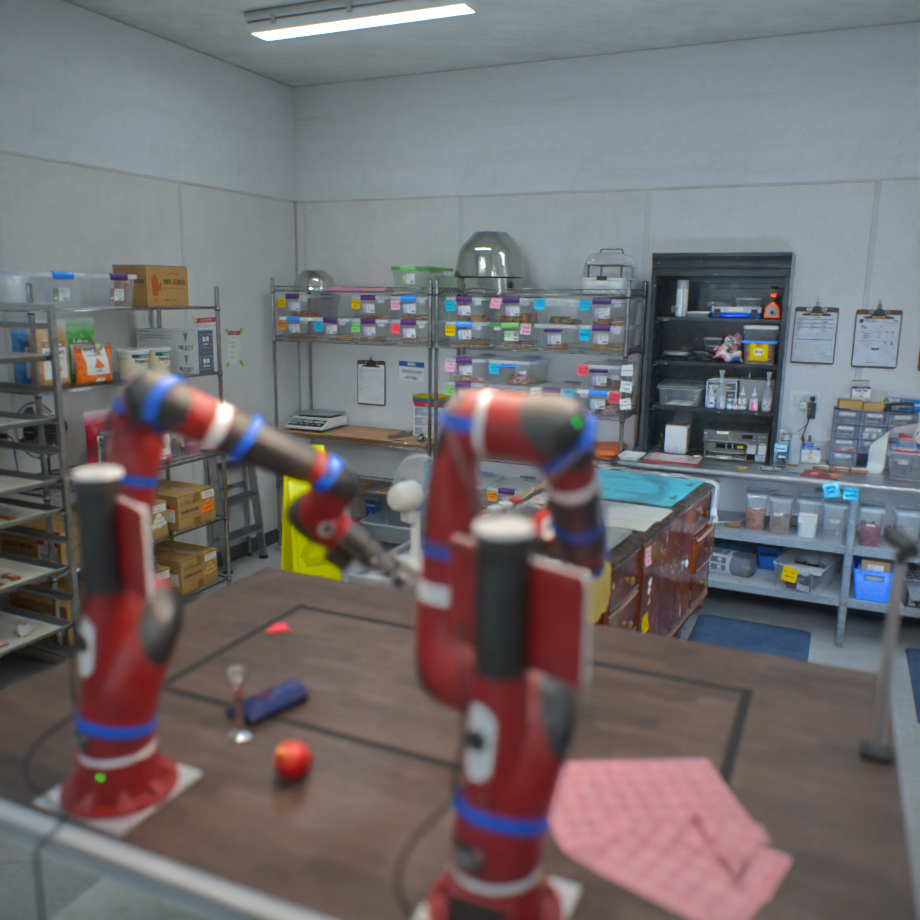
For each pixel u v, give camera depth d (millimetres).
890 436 4448
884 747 1736
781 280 4717
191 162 5013
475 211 5426
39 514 3430
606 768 1665
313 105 5779
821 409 4773
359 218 5783
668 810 1532
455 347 5143
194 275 5124
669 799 1566
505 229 5363
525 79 5145
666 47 4767
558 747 1191
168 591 1563
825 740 1784
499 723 1162
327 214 5881
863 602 4346
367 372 5940
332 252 5918
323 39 4700
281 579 2734
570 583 1103
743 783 1623
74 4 4173
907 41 4302
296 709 1887
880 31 4343
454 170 5437
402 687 1998
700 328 4944
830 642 4485
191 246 5078
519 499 3530
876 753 1713
